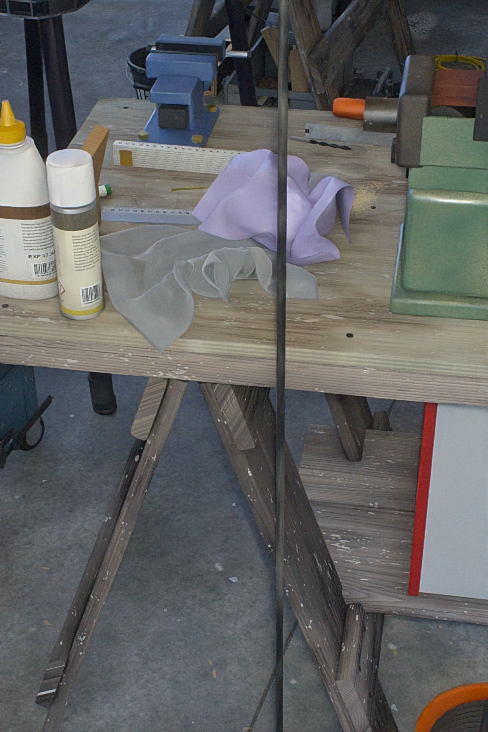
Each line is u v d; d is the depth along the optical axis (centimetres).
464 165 135.4
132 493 160.0
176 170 176.9
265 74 420.1
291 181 154.8
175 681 211.6
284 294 125.1
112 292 145.6
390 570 186.4
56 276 147.9
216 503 248.6
